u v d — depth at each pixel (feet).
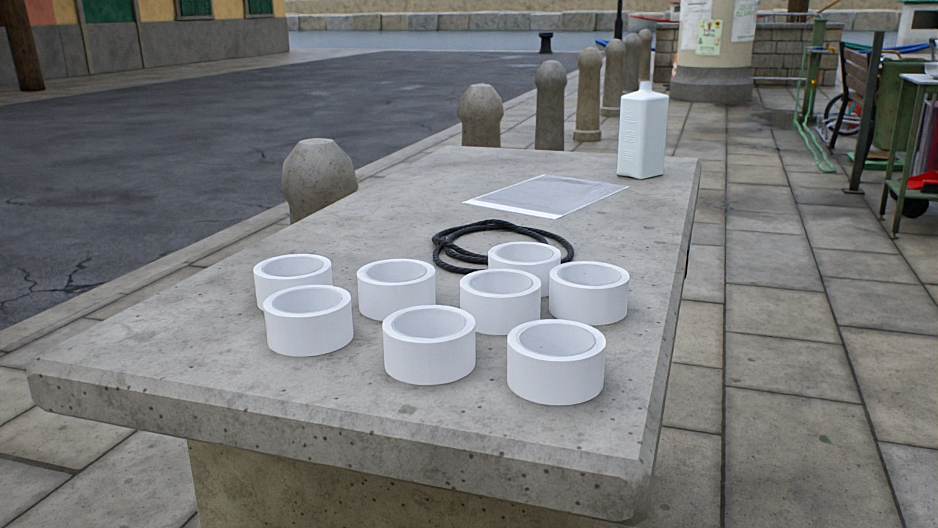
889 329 9.127
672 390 7.744
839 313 9.608
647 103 5.203
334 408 2.373
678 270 3.605
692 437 6.905
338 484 3.037
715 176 17.213
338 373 2.599
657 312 3.083
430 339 2.482
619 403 2.386
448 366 2.505
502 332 2.879
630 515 2.109
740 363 8.307
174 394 2.531
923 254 11.801
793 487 6.181
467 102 11.588
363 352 2.754
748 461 6.536
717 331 9.119
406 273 3.251
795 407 7.397
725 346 8.721
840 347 8.666
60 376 2.674
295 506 3.154
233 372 2.613
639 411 2.338
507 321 2.865
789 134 22.535
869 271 11.085
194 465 3.266
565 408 2.360
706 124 24.527
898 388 7.739
